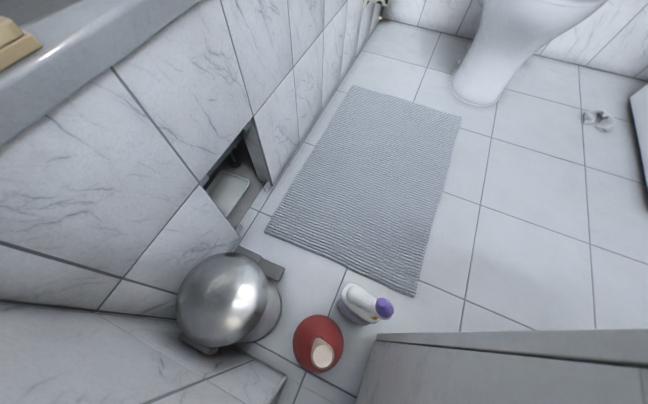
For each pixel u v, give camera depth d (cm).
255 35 46.8
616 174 87.2
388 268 70.4
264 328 52.9
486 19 80.5
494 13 75.0
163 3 29.0
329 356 22.2
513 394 15.8
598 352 12.2
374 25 127.5
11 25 20.0
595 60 112.8
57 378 19.1
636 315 65.8
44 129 24.0
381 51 120.1
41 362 20.0
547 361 14.5
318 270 70.6
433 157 89.2
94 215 31.6
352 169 86.4
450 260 72.3
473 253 73.4
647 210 80.6
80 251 31.7
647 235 76.5
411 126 96.2
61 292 31.4
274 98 62.1
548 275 70.5
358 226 76.4
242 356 56.9
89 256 33.0
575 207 80.9
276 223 76.6
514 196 82.6
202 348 41.3
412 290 67.5
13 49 20.5
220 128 47.6
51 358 21.2
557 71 114.1
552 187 84.4
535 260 72.5
